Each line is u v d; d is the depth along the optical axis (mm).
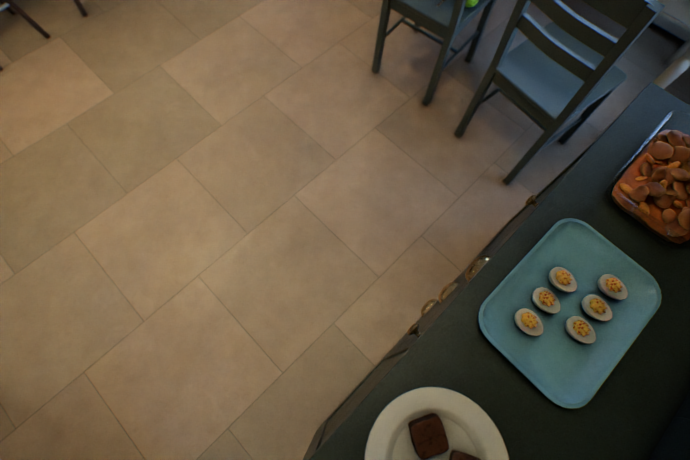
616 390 670
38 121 1930
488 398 659
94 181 1812
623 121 888
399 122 1985
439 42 1926
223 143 1910
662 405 663
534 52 1578
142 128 1931
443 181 1862
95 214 1750
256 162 1874
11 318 1569
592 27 1133
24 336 1544
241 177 1841
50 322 1567
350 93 2048
